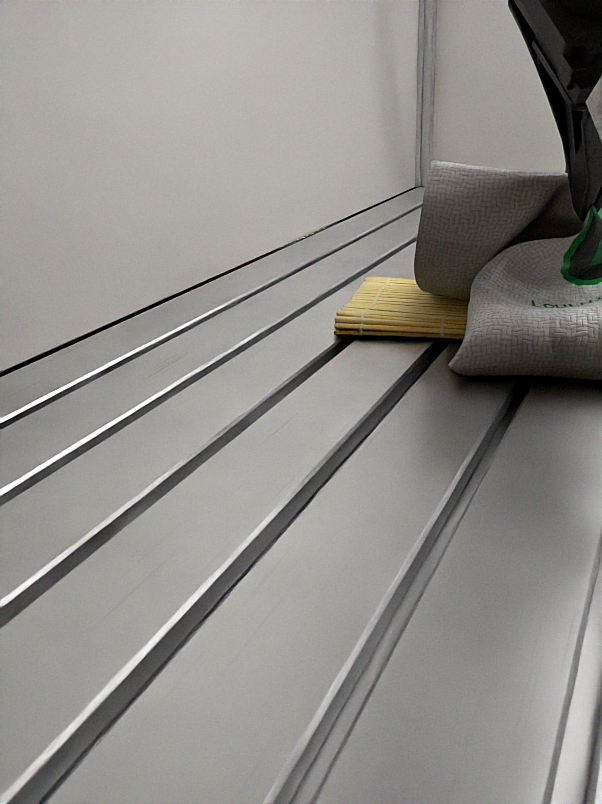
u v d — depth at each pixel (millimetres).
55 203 445
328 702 192
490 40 939
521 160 979
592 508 268
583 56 305
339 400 369
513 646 206
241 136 619
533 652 204
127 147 495
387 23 862
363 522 267
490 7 924
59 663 209
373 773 171
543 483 286
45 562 254
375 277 546
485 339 367
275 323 495
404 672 199
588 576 233
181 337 473
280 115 672
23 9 403
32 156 424
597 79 307
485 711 186
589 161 344
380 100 880
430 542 266
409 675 198
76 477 308
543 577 233
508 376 387
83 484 303
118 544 262
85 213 469
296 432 338
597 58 301
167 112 527
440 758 174
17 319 433
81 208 466
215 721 187
